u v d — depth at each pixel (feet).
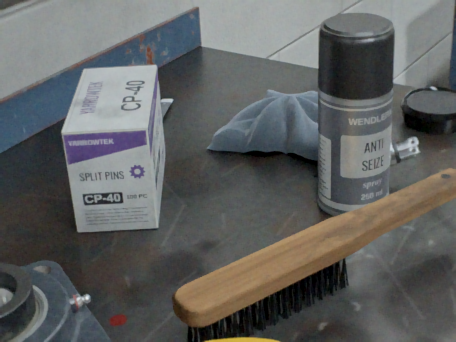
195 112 2.874
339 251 1.884
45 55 2.849
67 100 2.865
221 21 3.681
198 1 3.506
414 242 2.119
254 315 1.844
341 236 1.896
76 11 2.924
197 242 2.165
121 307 1.941
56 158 2.619
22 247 2.183
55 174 2.527
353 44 1.997
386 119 2.121
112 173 2.147
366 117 2.084
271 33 4.060
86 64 2.903
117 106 2.214
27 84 2.811
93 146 2.110
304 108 2.590
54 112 2.826
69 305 1.785
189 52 3.388
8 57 2.715
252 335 1.832
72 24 2.922
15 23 2.707
